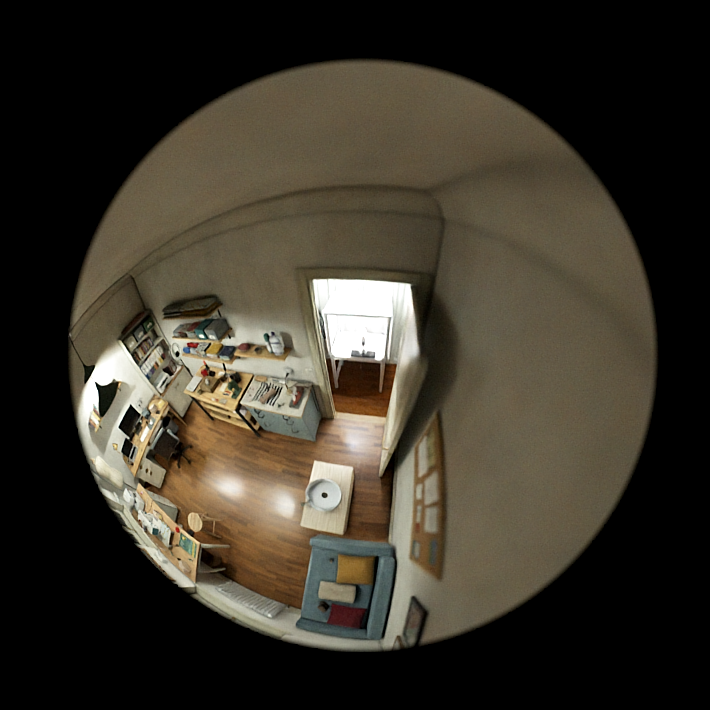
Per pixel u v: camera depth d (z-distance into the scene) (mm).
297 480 2245
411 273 1354
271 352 1985
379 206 1036
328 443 2705
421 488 1067
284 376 2445
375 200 997
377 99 68
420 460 1249
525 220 275
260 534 1555
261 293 1627
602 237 73
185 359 2643
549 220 190
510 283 456
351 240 1255
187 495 1632
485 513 385
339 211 1109
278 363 2280
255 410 2247
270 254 1360
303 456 2525
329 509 1570
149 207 135
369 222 1149
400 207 1022
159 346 2156
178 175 106
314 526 1425
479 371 659
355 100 70
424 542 712
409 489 1416
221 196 420
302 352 2095
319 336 1964
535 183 138
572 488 138
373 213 1101
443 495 716
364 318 3176
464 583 253
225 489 1934
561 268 227
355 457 2554
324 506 1596
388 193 911
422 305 1531
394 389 1983
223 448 2429
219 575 768
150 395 2082
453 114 71
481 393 622
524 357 398
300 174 438
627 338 81
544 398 302
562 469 186
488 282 596
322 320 3301
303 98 55
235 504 1802
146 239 378
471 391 707
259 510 1824
